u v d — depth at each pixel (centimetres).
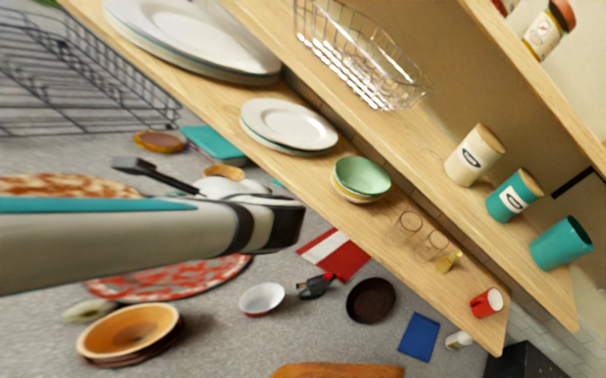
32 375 35.6
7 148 45.8
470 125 62.8
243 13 34.6
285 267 67.4
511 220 61.3
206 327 50.5
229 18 62.7
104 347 38.2
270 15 38.0
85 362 38.1
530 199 49.7
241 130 49.7
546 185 66.2
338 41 50.3
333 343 65.0
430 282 62.4
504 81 55.6
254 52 59.7
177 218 16.2
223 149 67.9
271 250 24.7
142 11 44.5
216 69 50.4
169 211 16.0
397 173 74.8
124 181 54.5
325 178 57.9
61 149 50.6
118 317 39.9
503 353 93.7
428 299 59.9
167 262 16.2
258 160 49.5
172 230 15.8
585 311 87.5
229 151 68.7
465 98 59.7
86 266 12.5
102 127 57.2
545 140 60.1
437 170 48.0
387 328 77.9
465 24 51.8
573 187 64.5
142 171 23.3
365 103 43.2
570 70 51.4
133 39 43.3
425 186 42.3
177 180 26.3
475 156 46.0
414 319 86.4
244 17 34.9
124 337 41.8
